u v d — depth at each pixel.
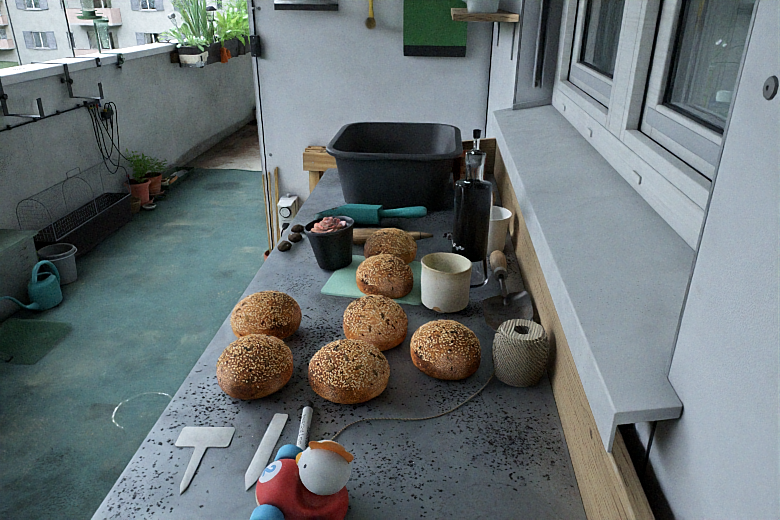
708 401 0.404
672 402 0.448
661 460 0.481
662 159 0.767
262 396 0.709
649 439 0.511
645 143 0.839
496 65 2.083
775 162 0.335
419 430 0.670
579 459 0.594
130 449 1.838
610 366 0.502
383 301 0.827
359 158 1.261
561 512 0.565
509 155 1.182
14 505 1.636
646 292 0.599
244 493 0.584
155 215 3.768
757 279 0.349
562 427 0.674
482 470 0.614
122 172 3.934
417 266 1.062
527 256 0.978
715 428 0.393
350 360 0.701
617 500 0.471
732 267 0.379
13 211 2.935
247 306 0.824
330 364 0.700
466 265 0.919
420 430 0.670
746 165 0.367
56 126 3.239
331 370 0.696
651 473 0.501
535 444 0.650
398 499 0.578
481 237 0.960
